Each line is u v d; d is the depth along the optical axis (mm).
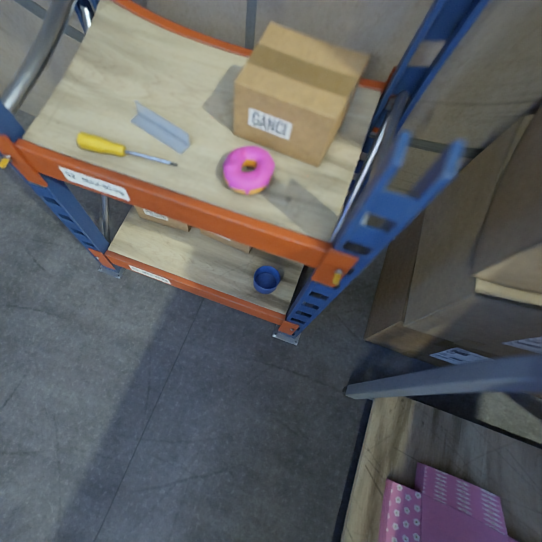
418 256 934
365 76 813
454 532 781
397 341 1035
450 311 719
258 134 618
